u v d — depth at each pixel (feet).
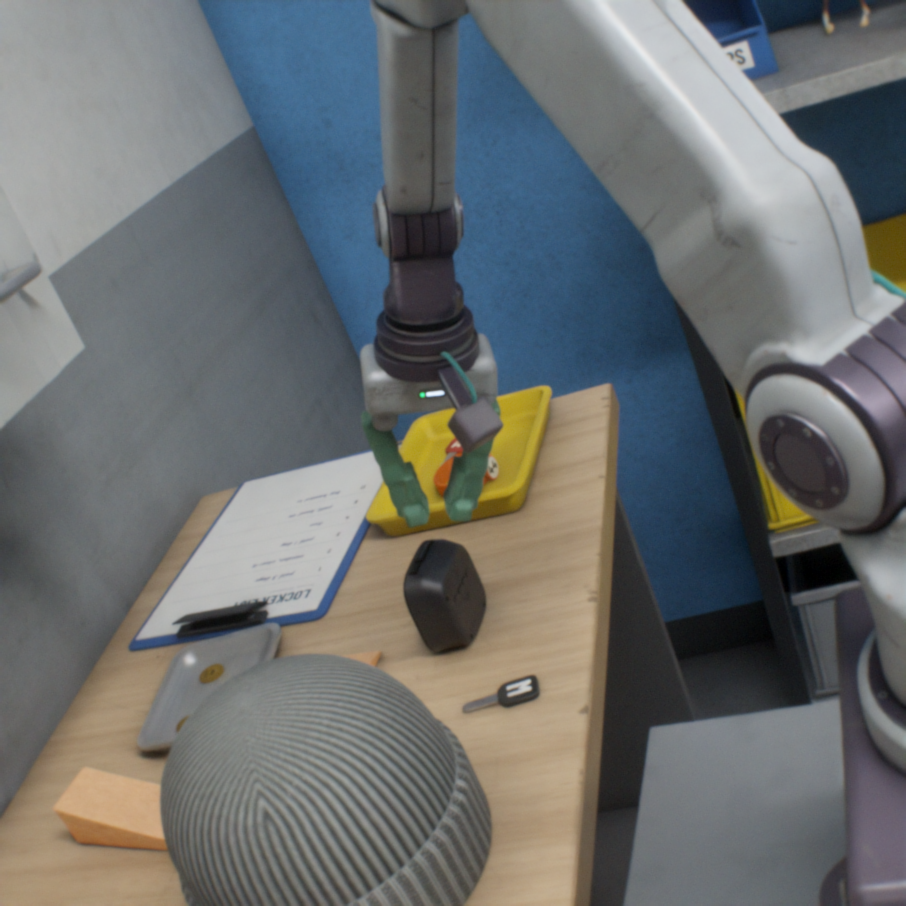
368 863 1.889
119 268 4.215
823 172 1.311
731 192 1.303
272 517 3.910
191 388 4.523
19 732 3.066
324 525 3.691
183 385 4.468
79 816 2.561
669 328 5.984
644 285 5.886
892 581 1.355
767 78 4.164
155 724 2.938
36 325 2.722
